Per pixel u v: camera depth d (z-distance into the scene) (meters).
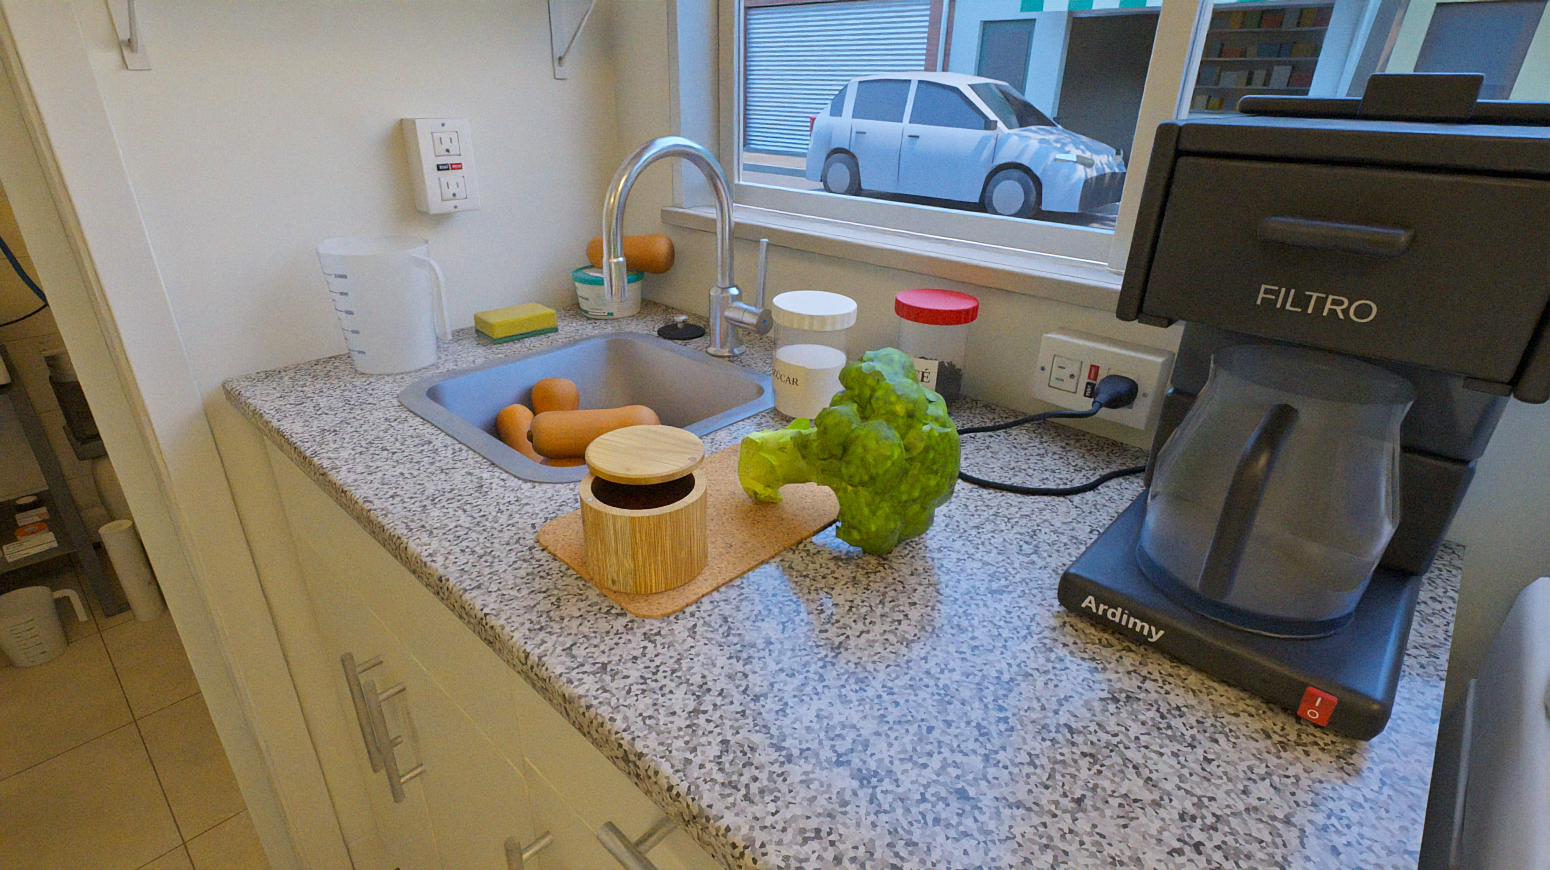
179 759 1.473
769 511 0.620
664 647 0.473
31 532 1.804
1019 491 0.659
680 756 0.397
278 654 1.022
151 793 1.403
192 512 0.896
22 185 0.764
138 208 0.777
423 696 0.764
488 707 0.627
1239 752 0.405
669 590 0.521
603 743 0.421
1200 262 0.385
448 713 0.718
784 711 0.426
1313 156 0.343
